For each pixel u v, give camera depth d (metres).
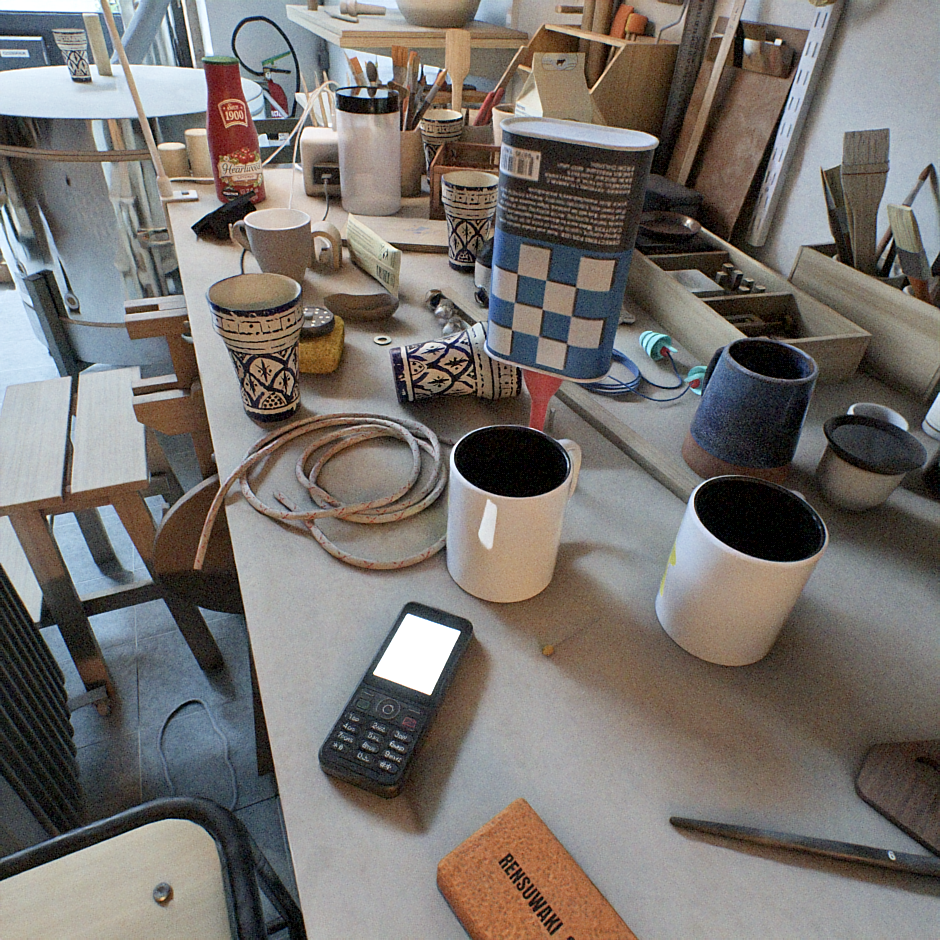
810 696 0.417
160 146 1.158
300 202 1.129
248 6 3.006
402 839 0.338
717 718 0.402
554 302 0.469
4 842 0.693
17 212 1.675
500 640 0.439
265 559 0.484
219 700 1.311
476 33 1.426
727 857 0.340
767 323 0.787
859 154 0.668
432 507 0.538
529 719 0.395
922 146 0.773
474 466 0.473
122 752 1.219
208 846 0.554
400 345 0.750
